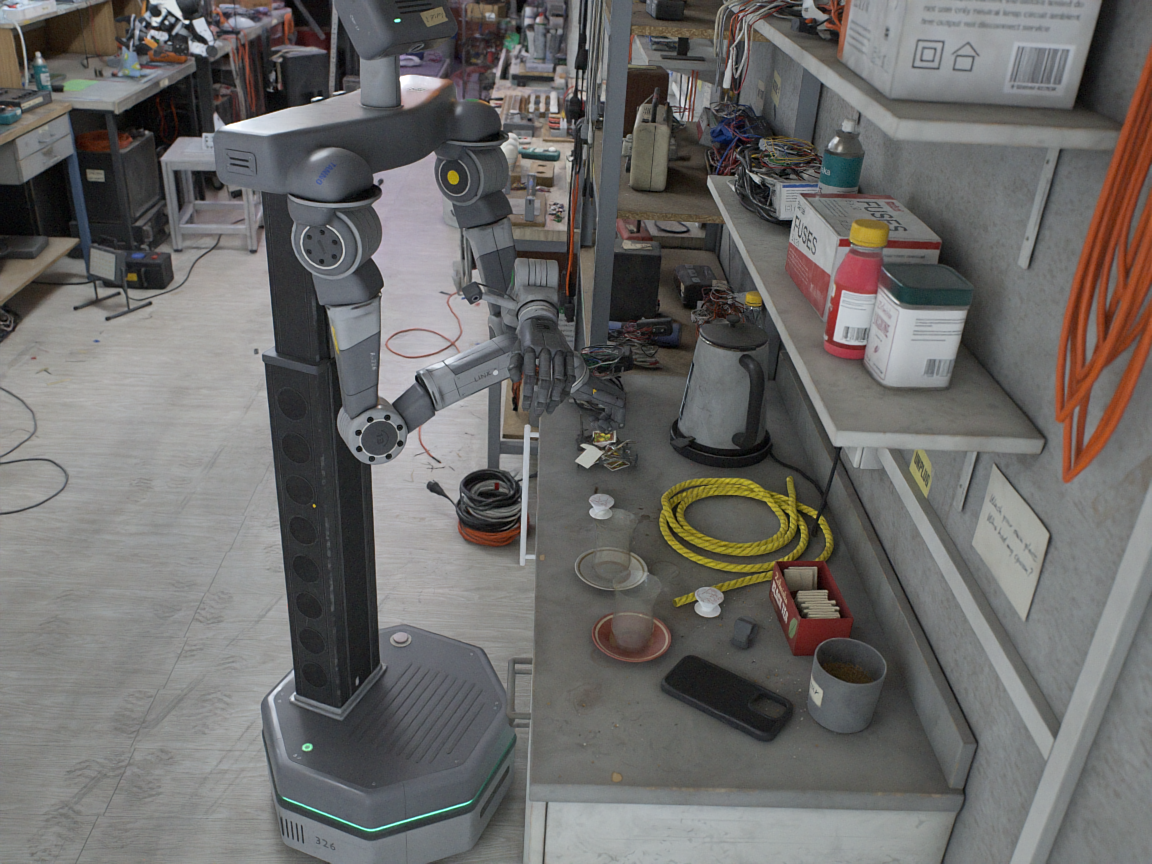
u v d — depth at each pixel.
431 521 3.243
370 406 1.553
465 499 3.178
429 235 5.714
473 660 2.315
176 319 4.514
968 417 1.069
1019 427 1.055
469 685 2.242
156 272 4.756
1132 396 0.896
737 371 1.757
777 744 1.243
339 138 1.475
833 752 1.236
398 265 5.266
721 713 1.265
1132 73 0.915
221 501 3.278
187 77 5.604
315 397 1.798
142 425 3.679
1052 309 1.041
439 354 4.343
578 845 1.224
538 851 1.236
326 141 1.457
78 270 4.965
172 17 5.019
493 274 1.864
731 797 1.182
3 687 2.512
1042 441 1.037
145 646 2.668
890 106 0.932
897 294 1.079
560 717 1.263
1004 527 1.122
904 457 1.437
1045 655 1.028
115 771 2.304
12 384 3.899
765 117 2.427
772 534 1.642
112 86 4.849
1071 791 0.965
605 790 1.174
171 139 6.164
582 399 1.728
